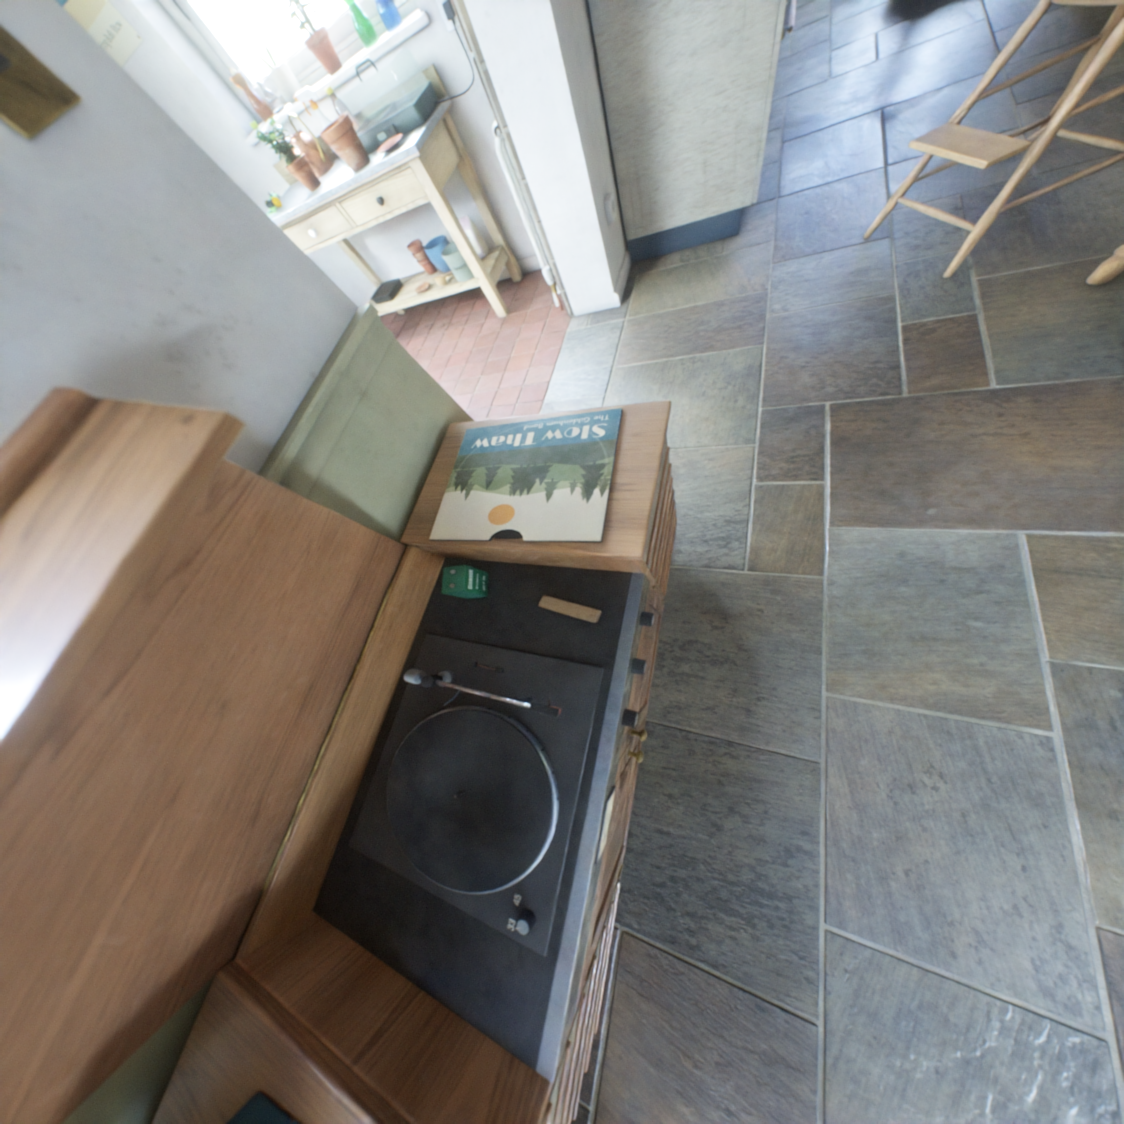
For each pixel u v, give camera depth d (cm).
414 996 45.5
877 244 137.0
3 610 18.4
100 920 30.3
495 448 63.8
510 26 97.8
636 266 183.9
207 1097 39.7
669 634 108.0
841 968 71.7
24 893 25.2
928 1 185.1
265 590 38.6
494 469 61.8
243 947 47.1
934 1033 65.1
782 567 104.3
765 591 103.4
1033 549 86.4
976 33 163.2
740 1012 74.1
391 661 64.2
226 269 40.6
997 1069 61.5
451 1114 35.4
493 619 64.3
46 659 17.4
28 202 28.9
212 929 42.2
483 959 45.3
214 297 39.9
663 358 152.6
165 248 36.1
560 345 180.4
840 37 200.3
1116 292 101.9
